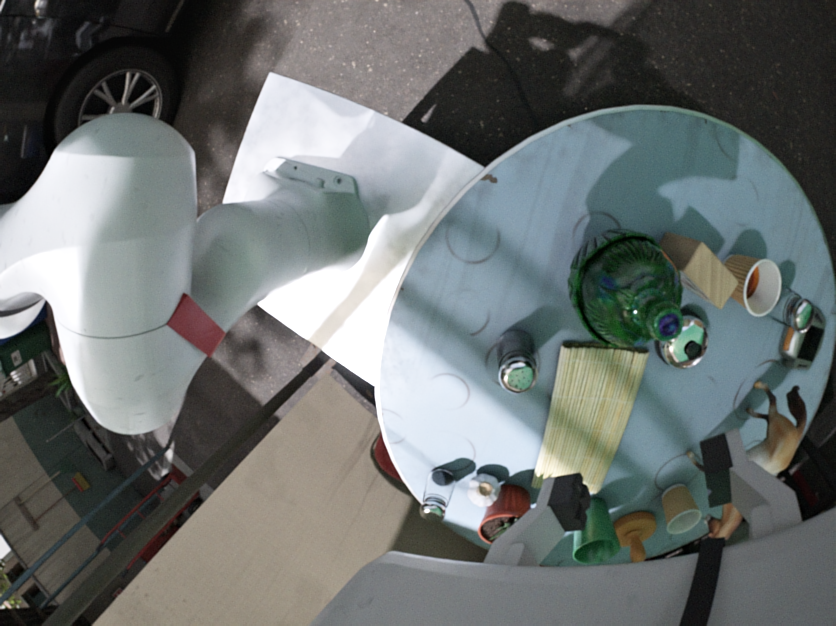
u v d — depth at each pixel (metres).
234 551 0.712
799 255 0.174
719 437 0.062
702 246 0.192
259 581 0.685
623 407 0.338
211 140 1.183
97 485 3.522
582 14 0.574
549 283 0.330
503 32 0.700
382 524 1.067
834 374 0.512
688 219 0.240
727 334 0.260
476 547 1.179
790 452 0.160
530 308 0.349
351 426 1.304
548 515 0.096
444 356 0.410
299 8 0.831
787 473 0.625
